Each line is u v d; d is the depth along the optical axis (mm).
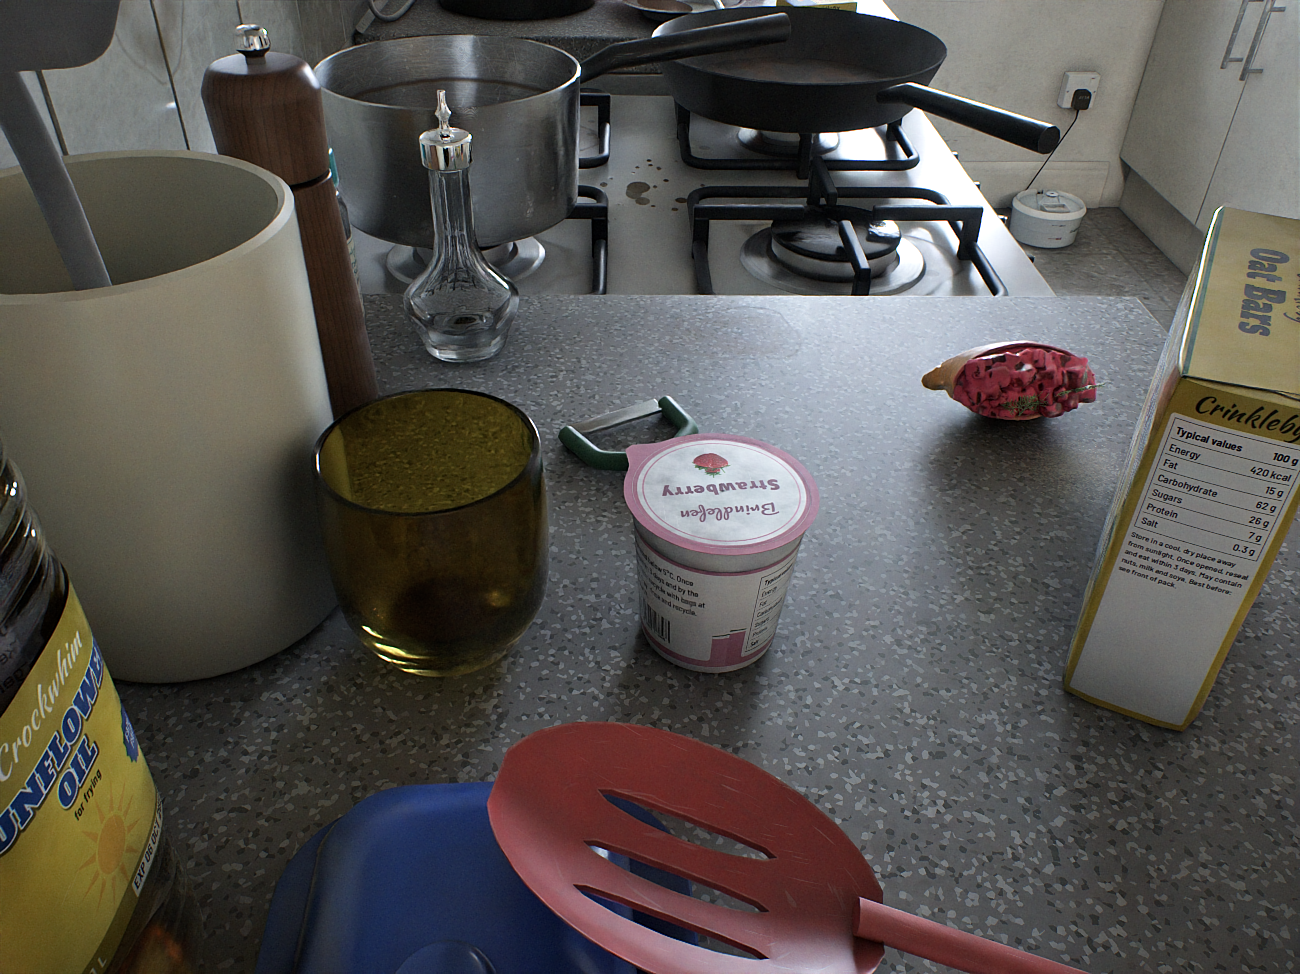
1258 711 379
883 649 400
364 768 353
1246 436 303
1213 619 338
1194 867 327
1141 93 2913
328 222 467
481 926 243
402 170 673
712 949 304
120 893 244
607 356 576
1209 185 2580
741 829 265
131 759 252
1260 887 322
